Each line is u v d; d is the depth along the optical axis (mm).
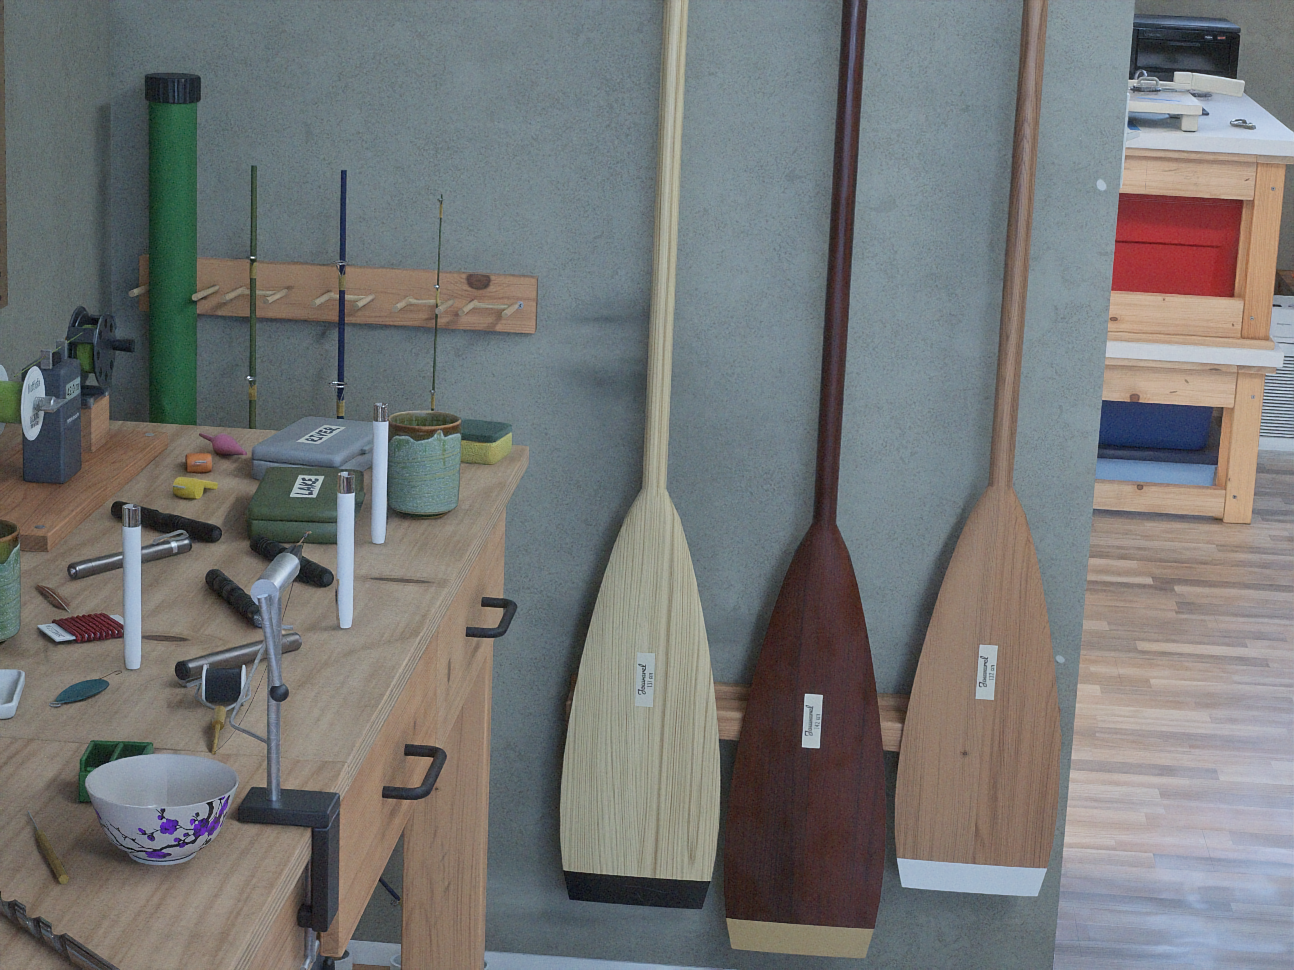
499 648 3443
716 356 3325
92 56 3227
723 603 3401
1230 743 4752
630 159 3276
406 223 3320
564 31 3246
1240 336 6146
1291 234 7483
